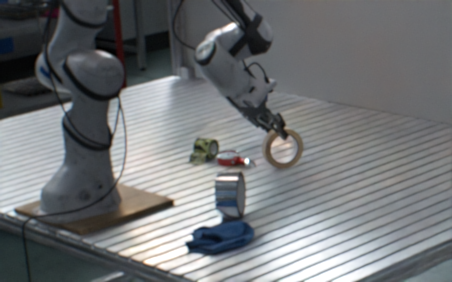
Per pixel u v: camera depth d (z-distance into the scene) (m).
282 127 3.376
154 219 3.088
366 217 3.054
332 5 4.036
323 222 3.030
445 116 3.837
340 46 4.055
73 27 3.025
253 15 3.255
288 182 3.338
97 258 2.959
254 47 3.251
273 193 3.252
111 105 4.197
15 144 3.778
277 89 4.292
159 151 3.655
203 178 3.393
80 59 3.015
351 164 3.472
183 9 4.517
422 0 3.792
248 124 3.906
